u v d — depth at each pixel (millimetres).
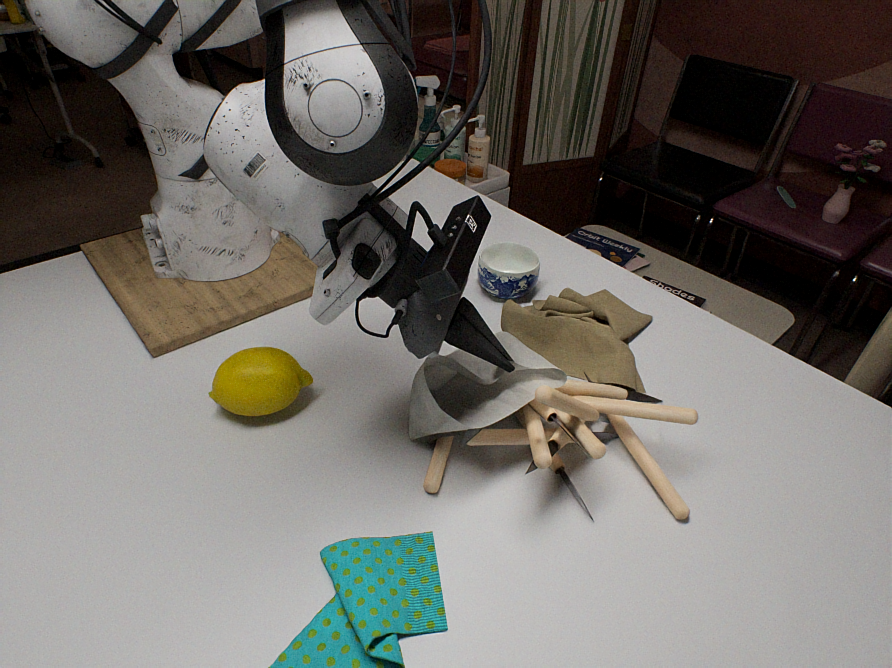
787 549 527
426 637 455
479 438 559
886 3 1787
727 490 577
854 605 488
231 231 785
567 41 1960
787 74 2063
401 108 375
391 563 498
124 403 639
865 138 1871
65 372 674
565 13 1900
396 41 417
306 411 640
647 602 484
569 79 2047
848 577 508
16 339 717
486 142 1579
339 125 364
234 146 452
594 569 505
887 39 1818
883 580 507
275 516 535
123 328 741
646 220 2731
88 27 581
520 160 2162
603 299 829
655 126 2517
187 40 649
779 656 454
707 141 2371
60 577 482
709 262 2559
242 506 542
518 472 585
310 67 356
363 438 612
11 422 612
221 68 4709
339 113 361
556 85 2042
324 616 463
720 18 2157
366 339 742
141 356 701
